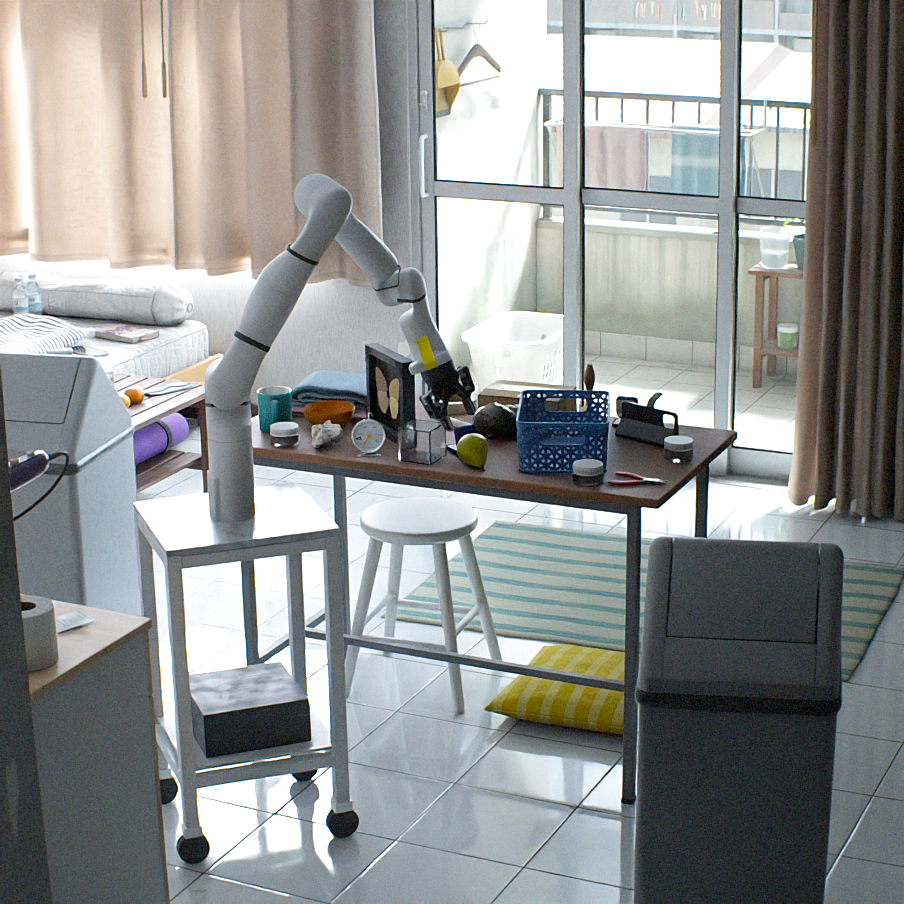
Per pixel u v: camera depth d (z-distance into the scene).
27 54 7.028
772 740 3.413
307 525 4.030
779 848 3.473
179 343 6.992
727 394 6.518
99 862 3.354
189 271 7.206
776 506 6.314
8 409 4.818
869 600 5.495
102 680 3.307
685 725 3.433
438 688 4.986
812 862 3.471
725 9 6.150
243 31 6.618
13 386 4.843
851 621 5.349
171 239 7.042
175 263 7.024
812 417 6.173
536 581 5.691
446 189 6.699
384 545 6.011
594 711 4.681
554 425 4.231
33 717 3.134
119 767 3.383
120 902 3.429
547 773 4.516
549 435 4.510
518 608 5.492
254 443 4.508
